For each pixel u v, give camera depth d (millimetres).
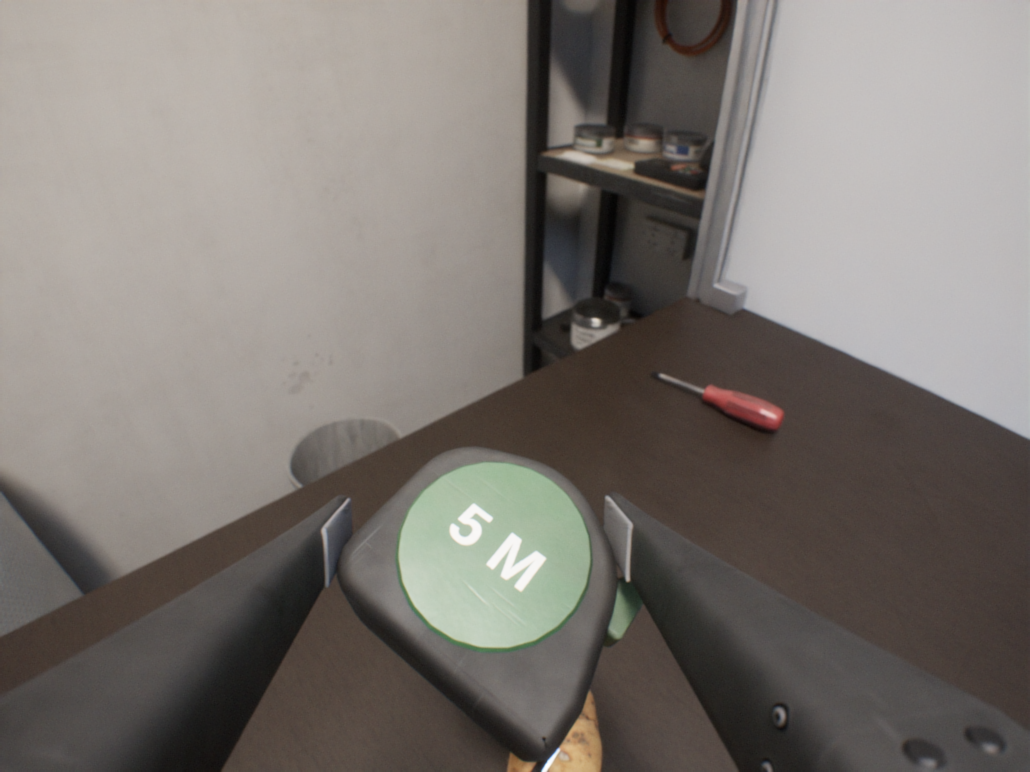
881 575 420
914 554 436
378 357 1447
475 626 131
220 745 75
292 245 1147
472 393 1776
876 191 597
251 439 1289
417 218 1334
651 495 495
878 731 57
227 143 967
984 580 411
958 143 513
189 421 1158
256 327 1174
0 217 771
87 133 807
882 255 620
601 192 1556
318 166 1107
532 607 136
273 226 1100
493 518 149
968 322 571
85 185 838
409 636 130
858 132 586
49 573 792
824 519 470
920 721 58
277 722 326
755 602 92
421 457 532
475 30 1199
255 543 442
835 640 78
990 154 494
